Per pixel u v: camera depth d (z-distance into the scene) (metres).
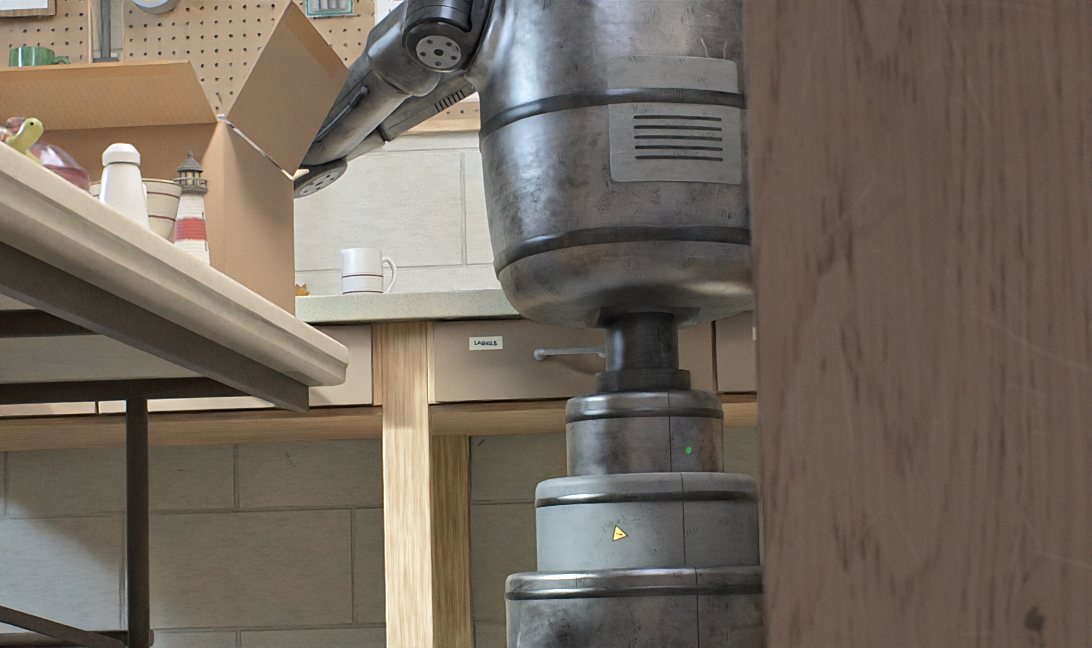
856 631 0.872
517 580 3.437
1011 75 0.885
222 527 4.603
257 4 4.680
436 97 3.861
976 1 0.890
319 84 3.111
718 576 3.343
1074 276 0.876
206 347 2.643
